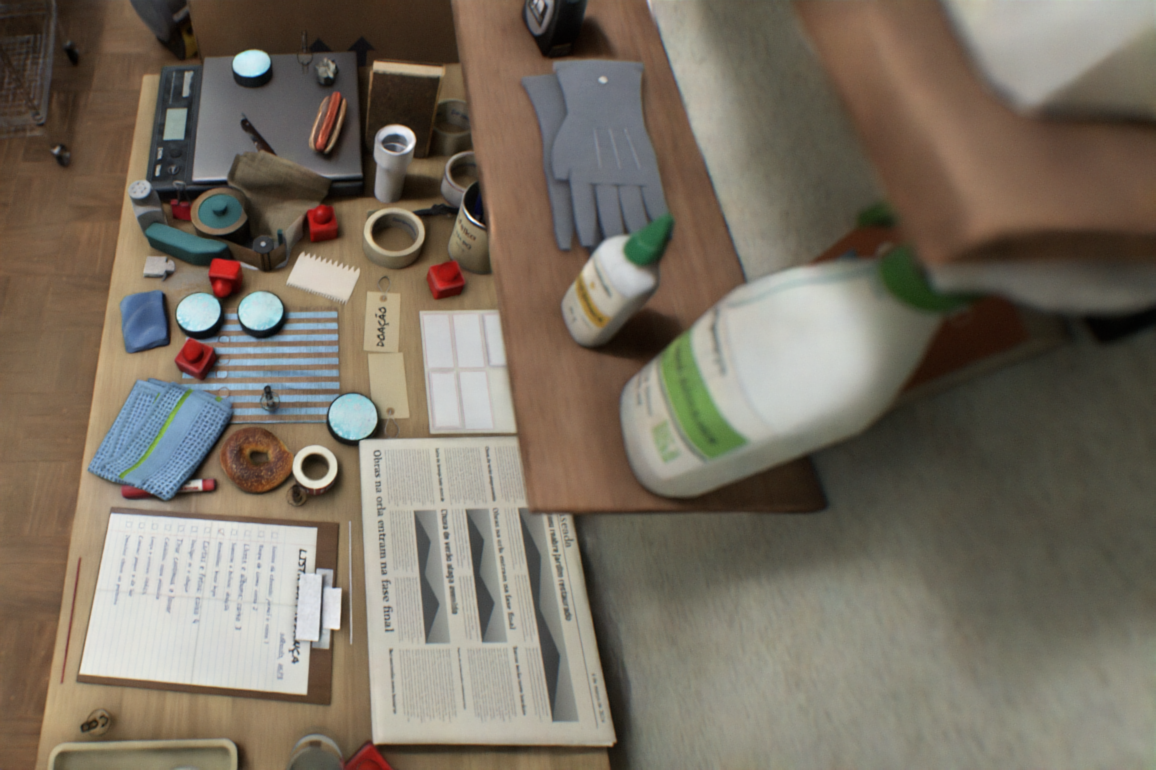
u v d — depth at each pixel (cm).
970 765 35.3
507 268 53.0
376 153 97.2
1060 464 30.8
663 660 65.6
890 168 16.6
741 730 53.7
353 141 105.1
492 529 78.8
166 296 100.8
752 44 51.3
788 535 47.8
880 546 40.2
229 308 98.7
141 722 75.1
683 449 38.5
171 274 102.5
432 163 109.7
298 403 91.2
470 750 72.2
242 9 117.3
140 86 227.4
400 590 76.3
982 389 34.1
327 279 100.4
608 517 77.9
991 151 15.1
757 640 51.5
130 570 82.3
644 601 69.3
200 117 109.3
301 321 97.0
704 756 59.0
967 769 35.5
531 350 49.6
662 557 65.5
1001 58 15.5
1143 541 27.8
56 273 193.9
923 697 37.8
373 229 102.2
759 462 35.2
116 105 223.8
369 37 122.6
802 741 47.1
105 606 80.6
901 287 25.6
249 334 95.7
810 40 19.2
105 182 208.7
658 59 62.5
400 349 94.6
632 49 63.3
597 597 81.3
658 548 66.3
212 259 100.8
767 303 31.7
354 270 101.1
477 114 60.6
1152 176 14.5
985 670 34.3
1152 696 27.4
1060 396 30.7
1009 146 15.1
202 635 78.4
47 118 222.9
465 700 70.9
